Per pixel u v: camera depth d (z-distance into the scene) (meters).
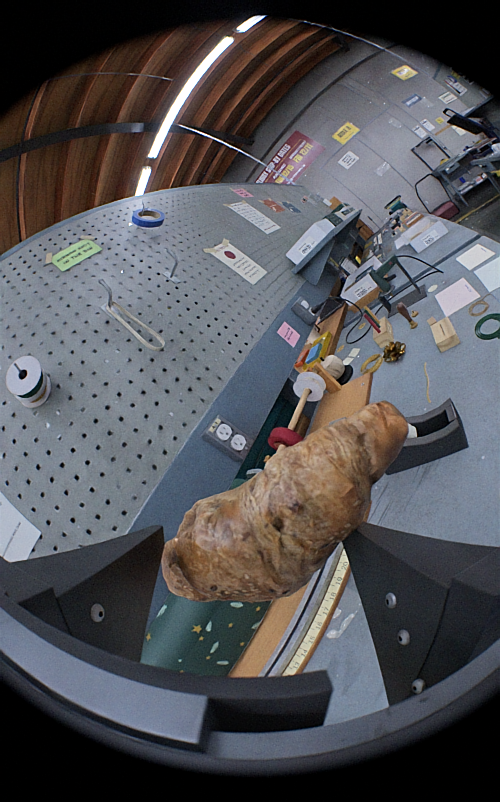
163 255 0.620
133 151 1.784
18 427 0.296
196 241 0.719
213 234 0.785
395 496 0.300
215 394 0.560
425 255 0.716
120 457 0.400
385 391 0.489
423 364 0.426
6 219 1.062
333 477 0.068
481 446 0.220
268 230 1.028
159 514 0.399
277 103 2.216
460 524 0.185
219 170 3.950
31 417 0.318
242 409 0.584
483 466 0.202
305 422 0.835
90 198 2.054
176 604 0.247
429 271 0.620
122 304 0.501
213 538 0.076
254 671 0.188
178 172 3.170
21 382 0.269
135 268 0.552
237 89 1.470
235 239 0.844
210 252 0.731
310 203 1.802
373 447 0.072
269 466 0.084
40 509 0.274
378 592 0.054
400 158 2.455
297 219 1.342
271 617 0.274
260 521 0.071
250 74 1.101
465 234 0.506
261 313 0.748
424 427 0.298
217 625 0.238
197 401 0.529
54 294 0.403
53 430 0.340
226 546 0.071
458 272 0.463
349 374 0.660
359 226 2.292
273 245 0.984
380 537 0.068
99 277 0.484
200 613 0.239
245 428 0.570
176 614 0.234
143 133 1.515
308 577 0.075
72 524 0.301
